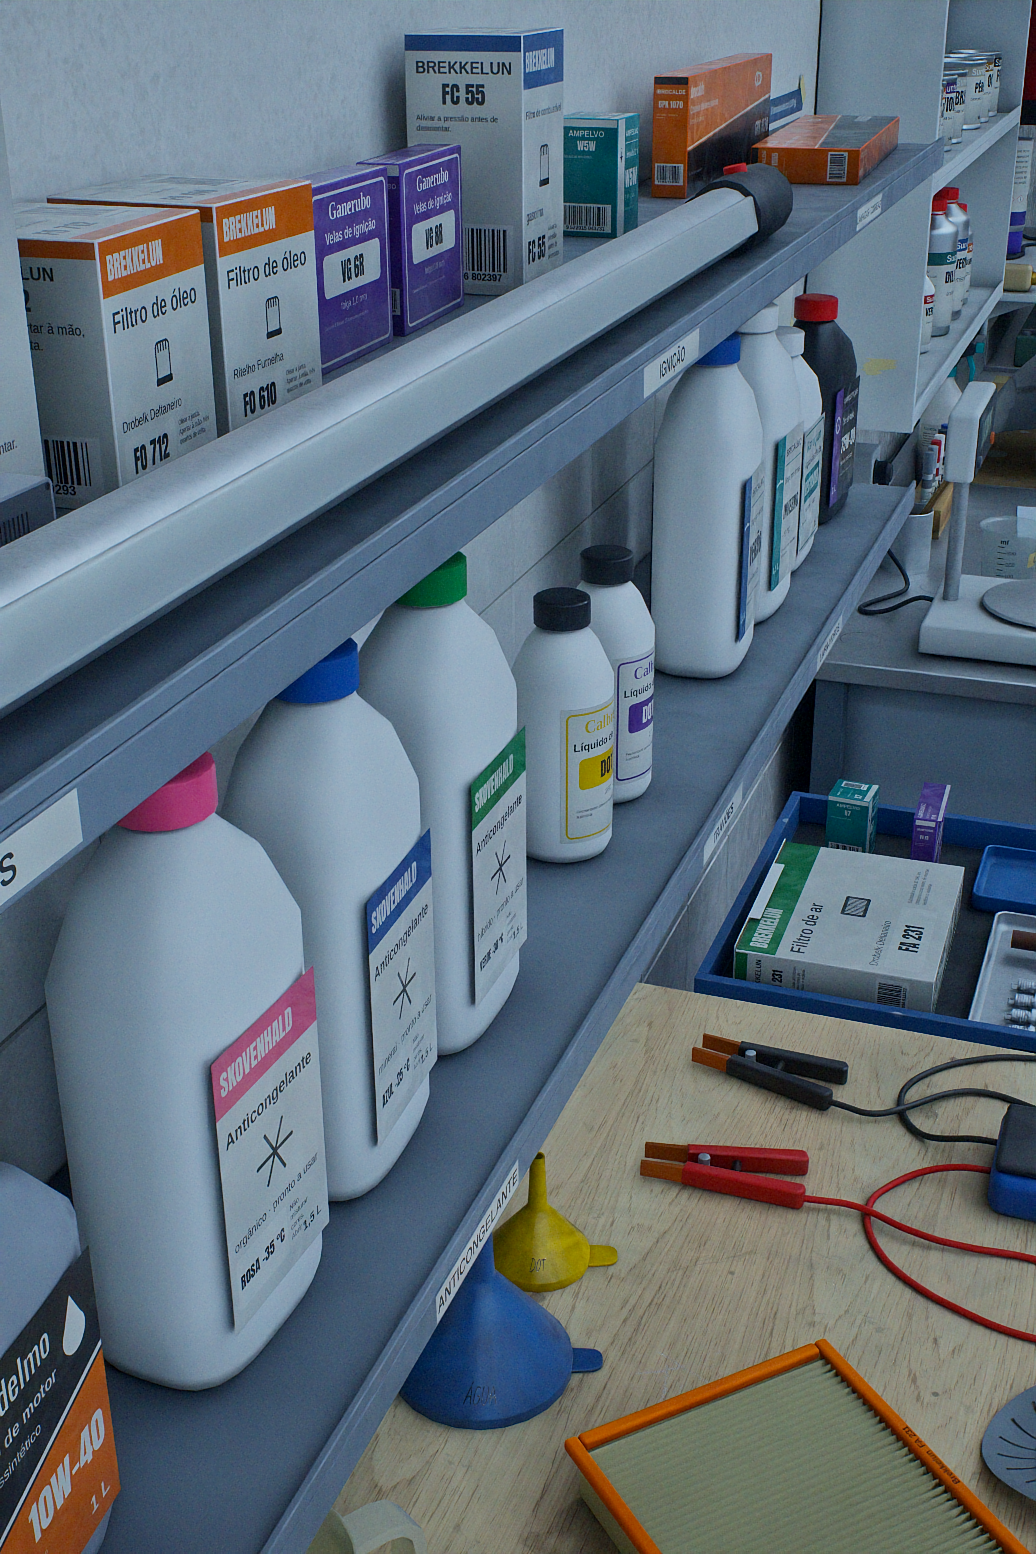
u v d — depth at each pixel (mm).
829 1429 1193
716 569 1470
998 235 3196
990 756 2569
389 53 1115
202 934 708
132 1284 759
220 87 934
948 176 2389
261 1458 751
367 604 662
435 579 930
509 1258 1381
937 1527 1120
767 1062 1634
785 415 1569
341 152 1073
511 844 1019
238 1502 731
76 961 710
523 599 1491
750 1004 1737
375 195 964
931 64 2212
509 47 1069
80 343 693
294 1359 803
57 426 711
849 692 2603
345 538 688
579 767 1188
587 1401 1273
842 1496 1145
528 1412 1254
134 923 701
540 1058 1014
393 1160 915
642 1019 1715
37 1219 628
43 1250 631
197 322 756
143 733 526
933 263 2804
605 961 1109
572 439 859
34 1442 637
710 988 1829
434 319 1061
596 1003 1051
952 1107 1583
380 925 850
